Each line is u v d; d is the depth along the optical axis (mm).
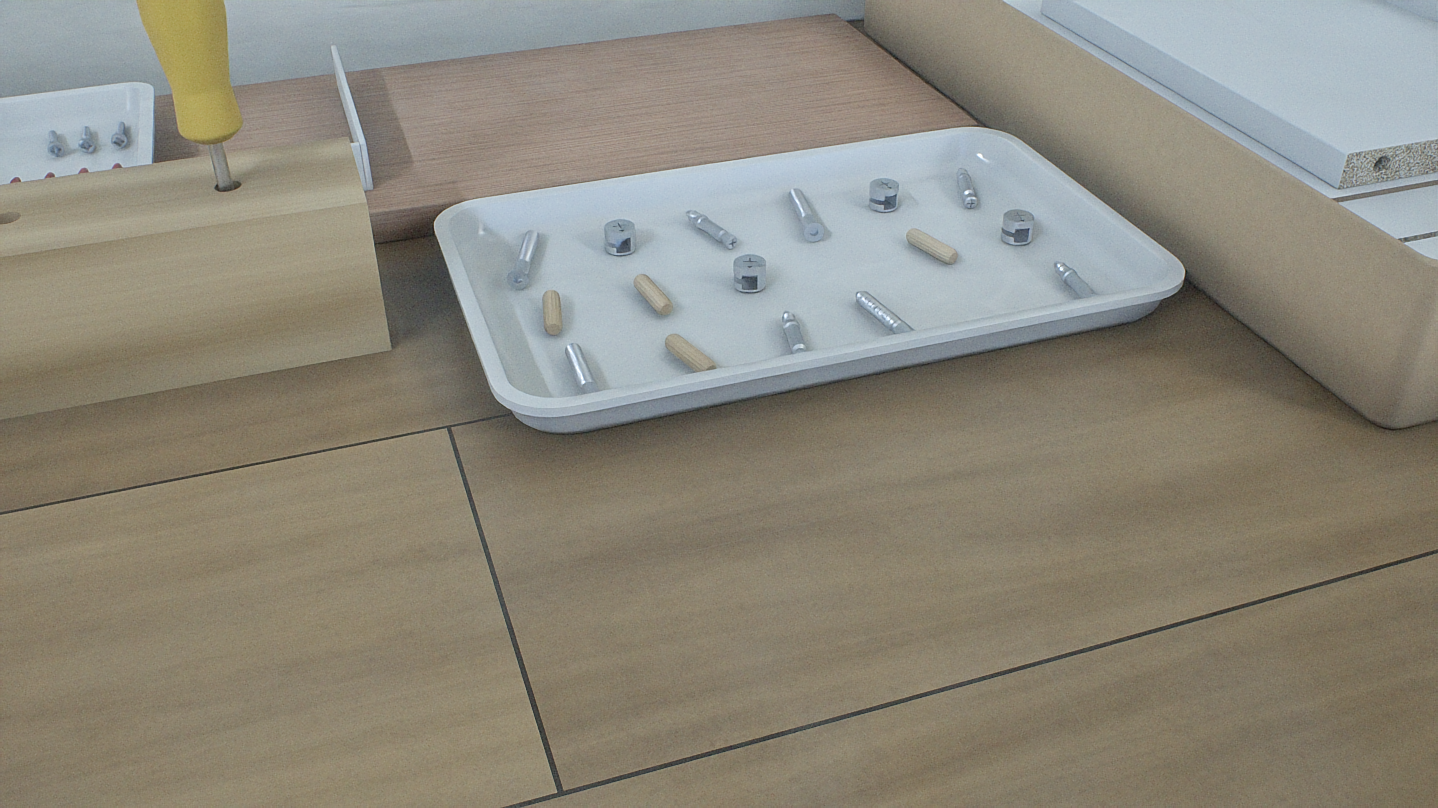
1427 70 725
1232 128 658
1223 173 573
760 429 521
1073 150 681
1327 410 530
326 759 385
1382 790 374
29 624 432
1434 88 703
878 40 876
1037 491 488
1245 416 527
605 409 508
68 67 769
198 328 536
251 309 539
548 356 560
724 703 403
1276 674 411
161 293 523
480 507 481
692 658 418
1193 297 605
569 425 508
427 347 572
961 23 767
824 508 480
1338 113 627
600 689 408
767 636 426
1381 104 637
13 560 458
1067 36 770
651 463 503
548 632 428
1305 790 374
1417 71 723
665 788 376
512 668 415
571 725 396
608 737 392
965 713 399
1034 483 492
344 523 474
